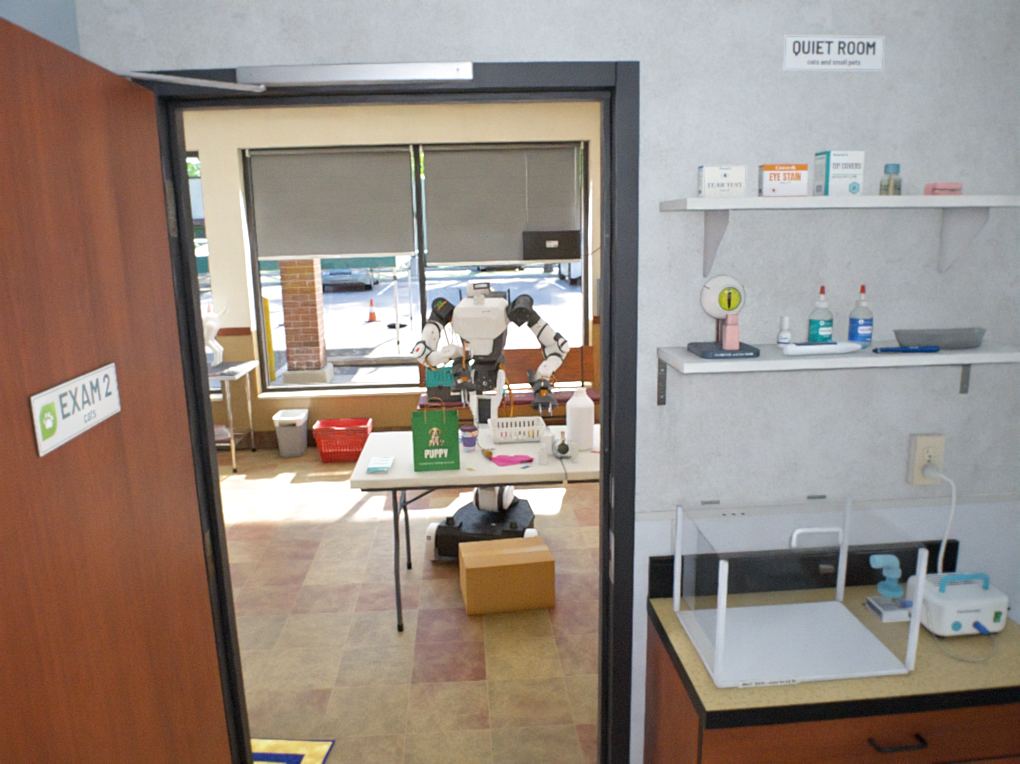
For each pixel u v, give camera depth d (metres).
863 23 1.517
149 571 1.293
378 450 3.552
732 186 1.458
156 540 1.333
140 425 1.286
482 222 6.130
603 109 1.563
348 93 1.511
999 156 1.589
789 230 1.598
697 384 1.657
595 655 3.115
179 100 1.511
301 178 5.980
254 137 5.795
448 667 3.055
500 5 1.473
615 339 1.614
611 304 1.638
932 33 1.528
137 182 1.310
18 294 0.914
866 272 1.626
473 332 3.829
